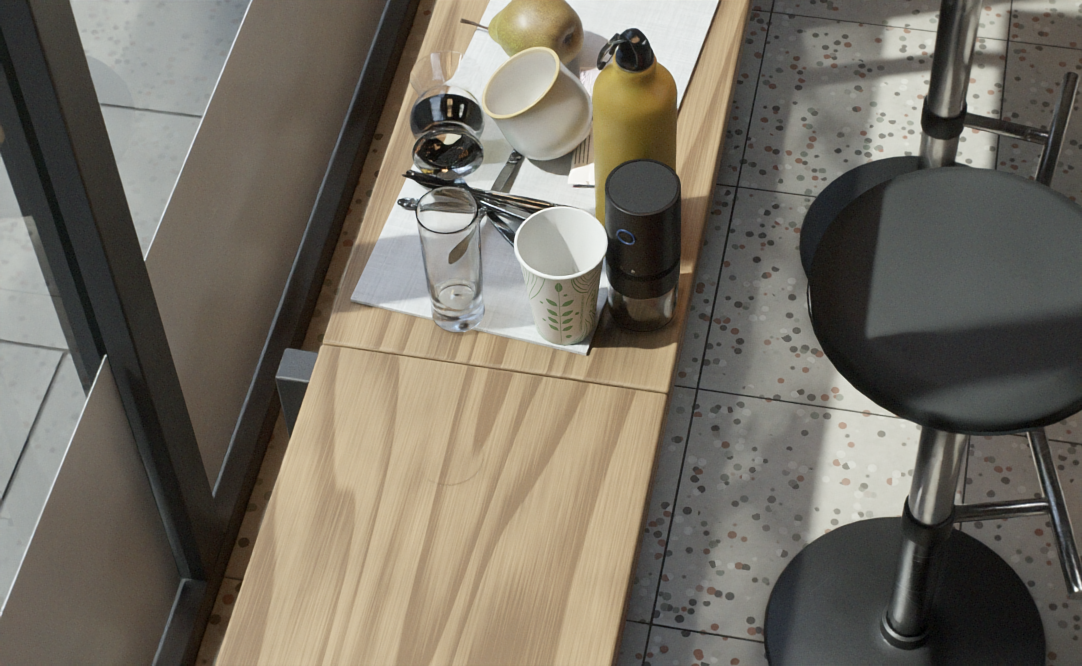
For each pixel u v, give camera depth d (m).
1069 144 3.356
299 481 1.786
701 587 2.887
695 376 3.105
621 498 1.764
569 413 1.818
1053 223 2.259
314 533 1.754
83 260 1.800
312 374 1.855
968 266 2.223
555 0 2.019
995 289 2.203
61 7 1.617
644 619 2.860
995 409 2.130
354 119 2.612
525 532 1.747
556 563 1.728
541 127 1.926
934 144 3.010
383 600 1.712
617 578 1.717
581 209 1.953
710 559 2.913
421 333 1.877
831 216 3.261
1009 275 2.214
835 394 3.075
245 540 2.285
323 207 2.526
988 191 2.290
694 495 2.978
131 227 1.837
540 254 1.840
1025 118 3.393
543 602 1.706
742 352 3.128
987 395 2.130
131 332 1.875
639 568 2.909
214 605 2.237
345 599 1.714
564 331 1.838
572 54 2.029
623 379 1.838
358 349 1.874
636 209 1.743
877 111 3.414
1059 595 2.858
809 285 2.253
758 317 3.167
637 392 1.829
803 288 3.197
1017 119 3.393
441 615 1.702
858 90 3.444
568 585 1.715
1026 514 2.584
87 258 1.797
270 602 1.715
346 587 1.721
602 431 1.806
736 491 2.980
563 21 2.008
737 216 3.289
